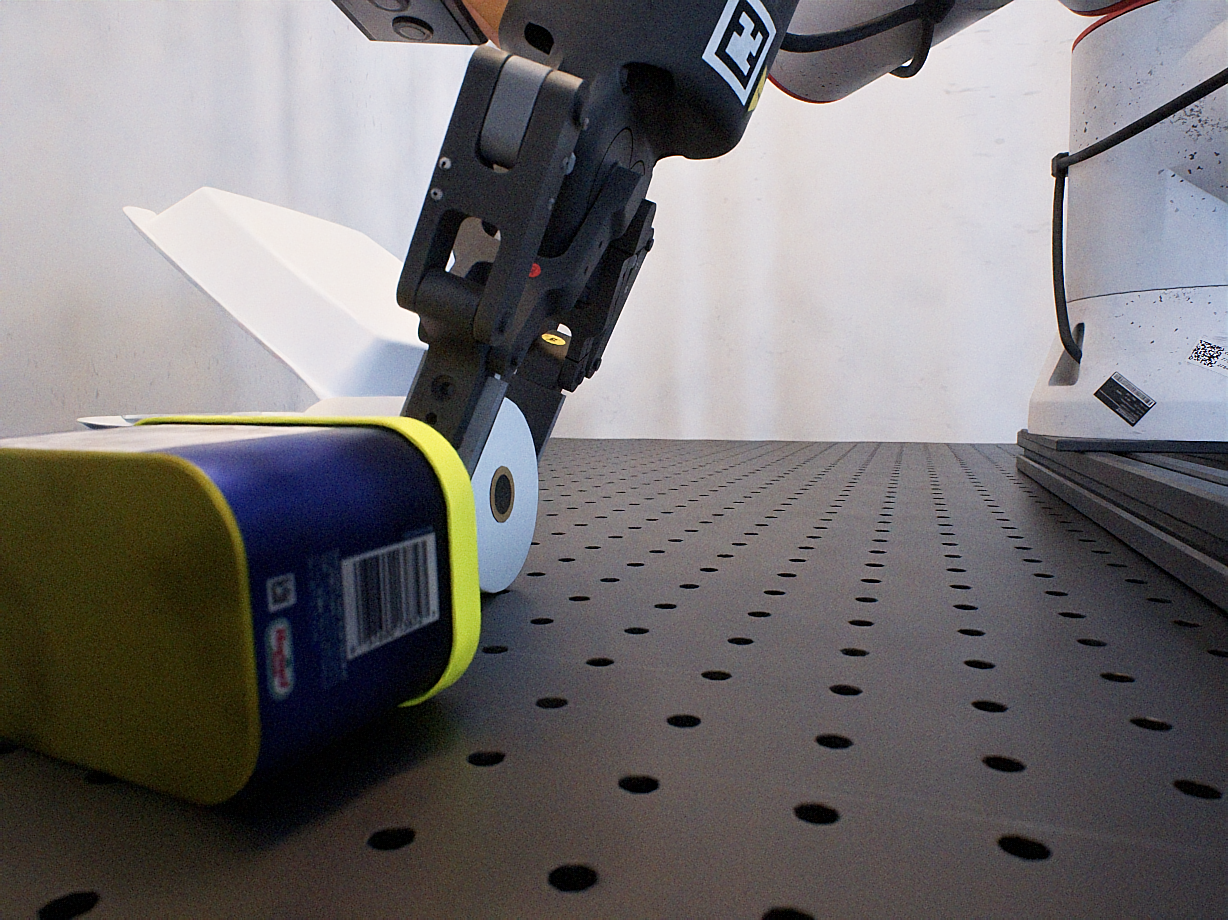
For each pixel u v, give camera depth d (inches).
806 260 41.18
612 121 7.88
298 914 3.54
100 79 23.98
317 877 3.82
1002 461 28.01
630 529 13.97
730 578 10.14
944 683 6.37
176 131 26.13
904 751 5.15
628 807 4.47
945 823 4.27
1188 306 14.92
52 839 4.15
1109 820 4.28
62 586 4.81
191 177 26.64
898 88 39.30
